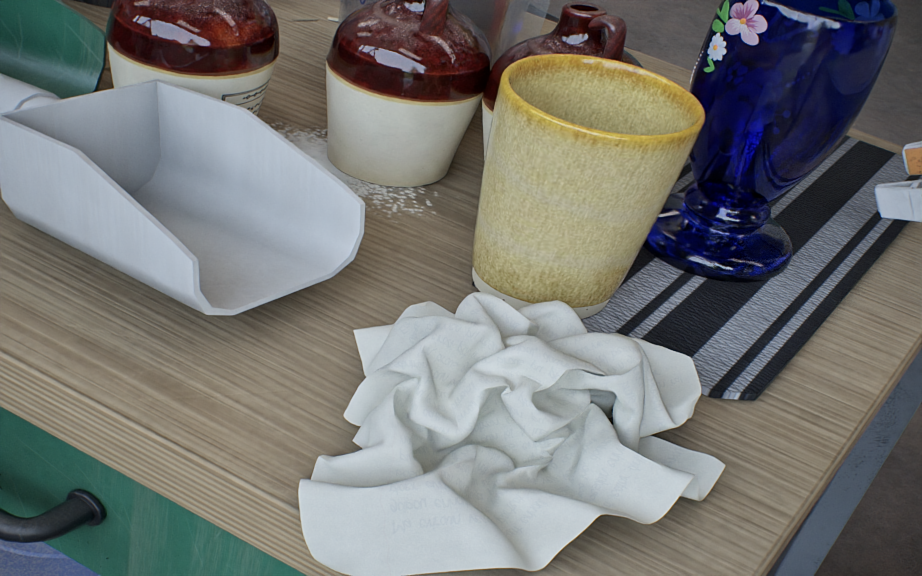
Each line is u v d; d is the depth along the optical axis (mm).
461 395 459
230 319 529
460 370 470
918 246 694
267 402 488
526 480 470
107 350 498
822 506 1204
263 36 597
